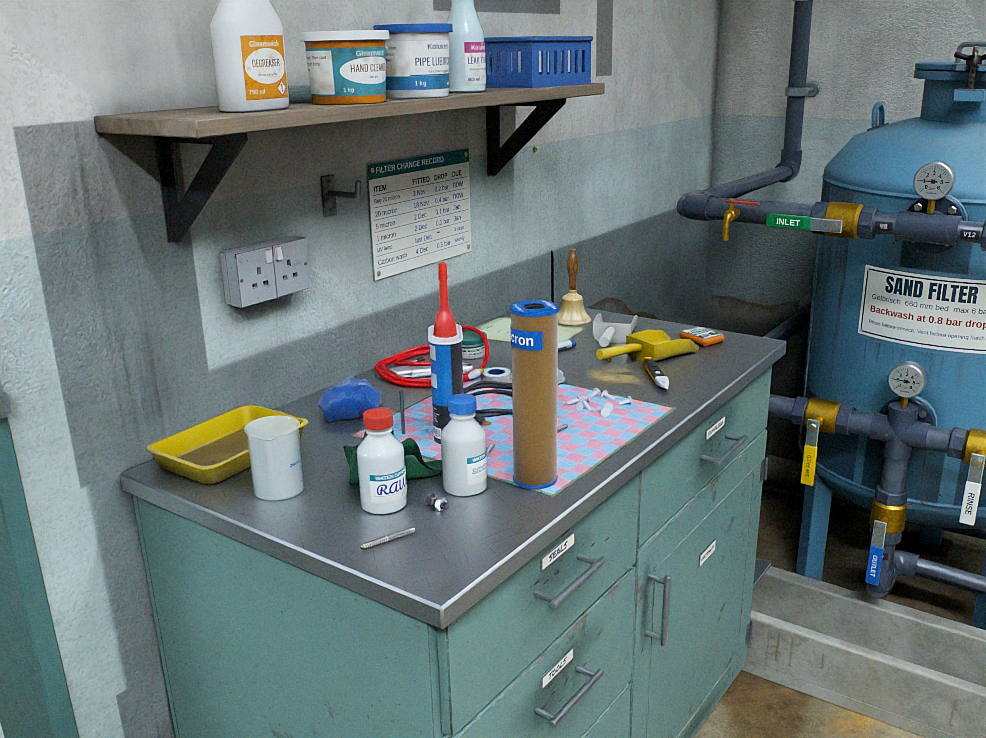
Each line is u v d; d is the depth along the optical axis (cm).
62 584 129.0
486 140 191.7
